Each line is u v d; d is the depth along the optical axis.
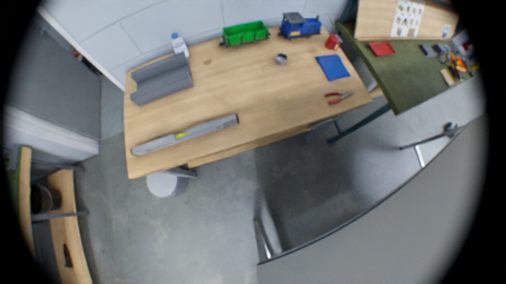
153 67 0.644
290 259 0.448
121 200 1.329
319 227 1.258
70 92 1.167
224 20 0.697
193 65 0.727
